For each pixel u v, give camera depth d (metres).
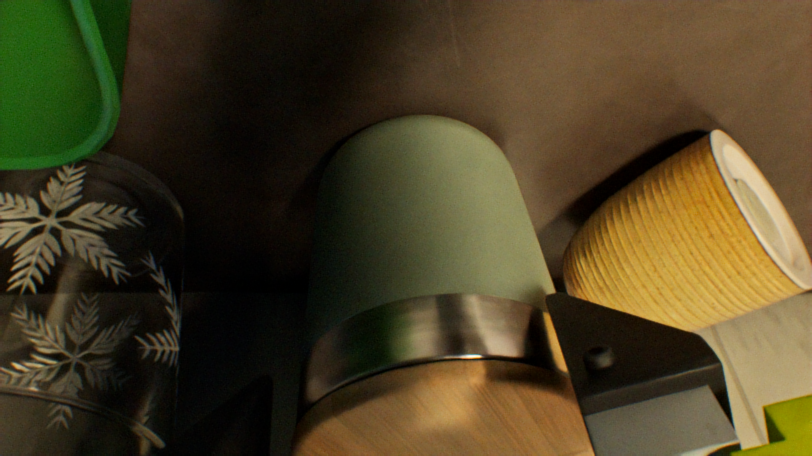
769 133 0.259
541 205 0.279
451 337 0.167
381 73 0.226
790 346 0.317
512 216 0.211
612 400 0.127
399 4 0.208
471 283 0.180
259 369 0.281
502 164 0.232
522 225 0.212
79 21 0.114
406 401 0.163
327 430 0.171
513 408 0.169
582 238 0.260
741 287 0.225
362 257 0.193
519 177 0.266
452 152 0.220
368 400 0.162
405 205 0.201
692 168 0.230
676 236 0.228
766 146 0.263
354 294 0.186
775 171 0.274
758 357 0.311
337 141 0.246
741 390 0.298
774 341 0.318
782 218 0.258
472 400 0.165
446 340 0.167
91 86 0.143
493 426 0.176
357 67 0.224
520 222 0.212
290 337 0.292
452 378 0.159
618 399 0.127
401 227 0.195
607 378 0.130
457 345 0.166
